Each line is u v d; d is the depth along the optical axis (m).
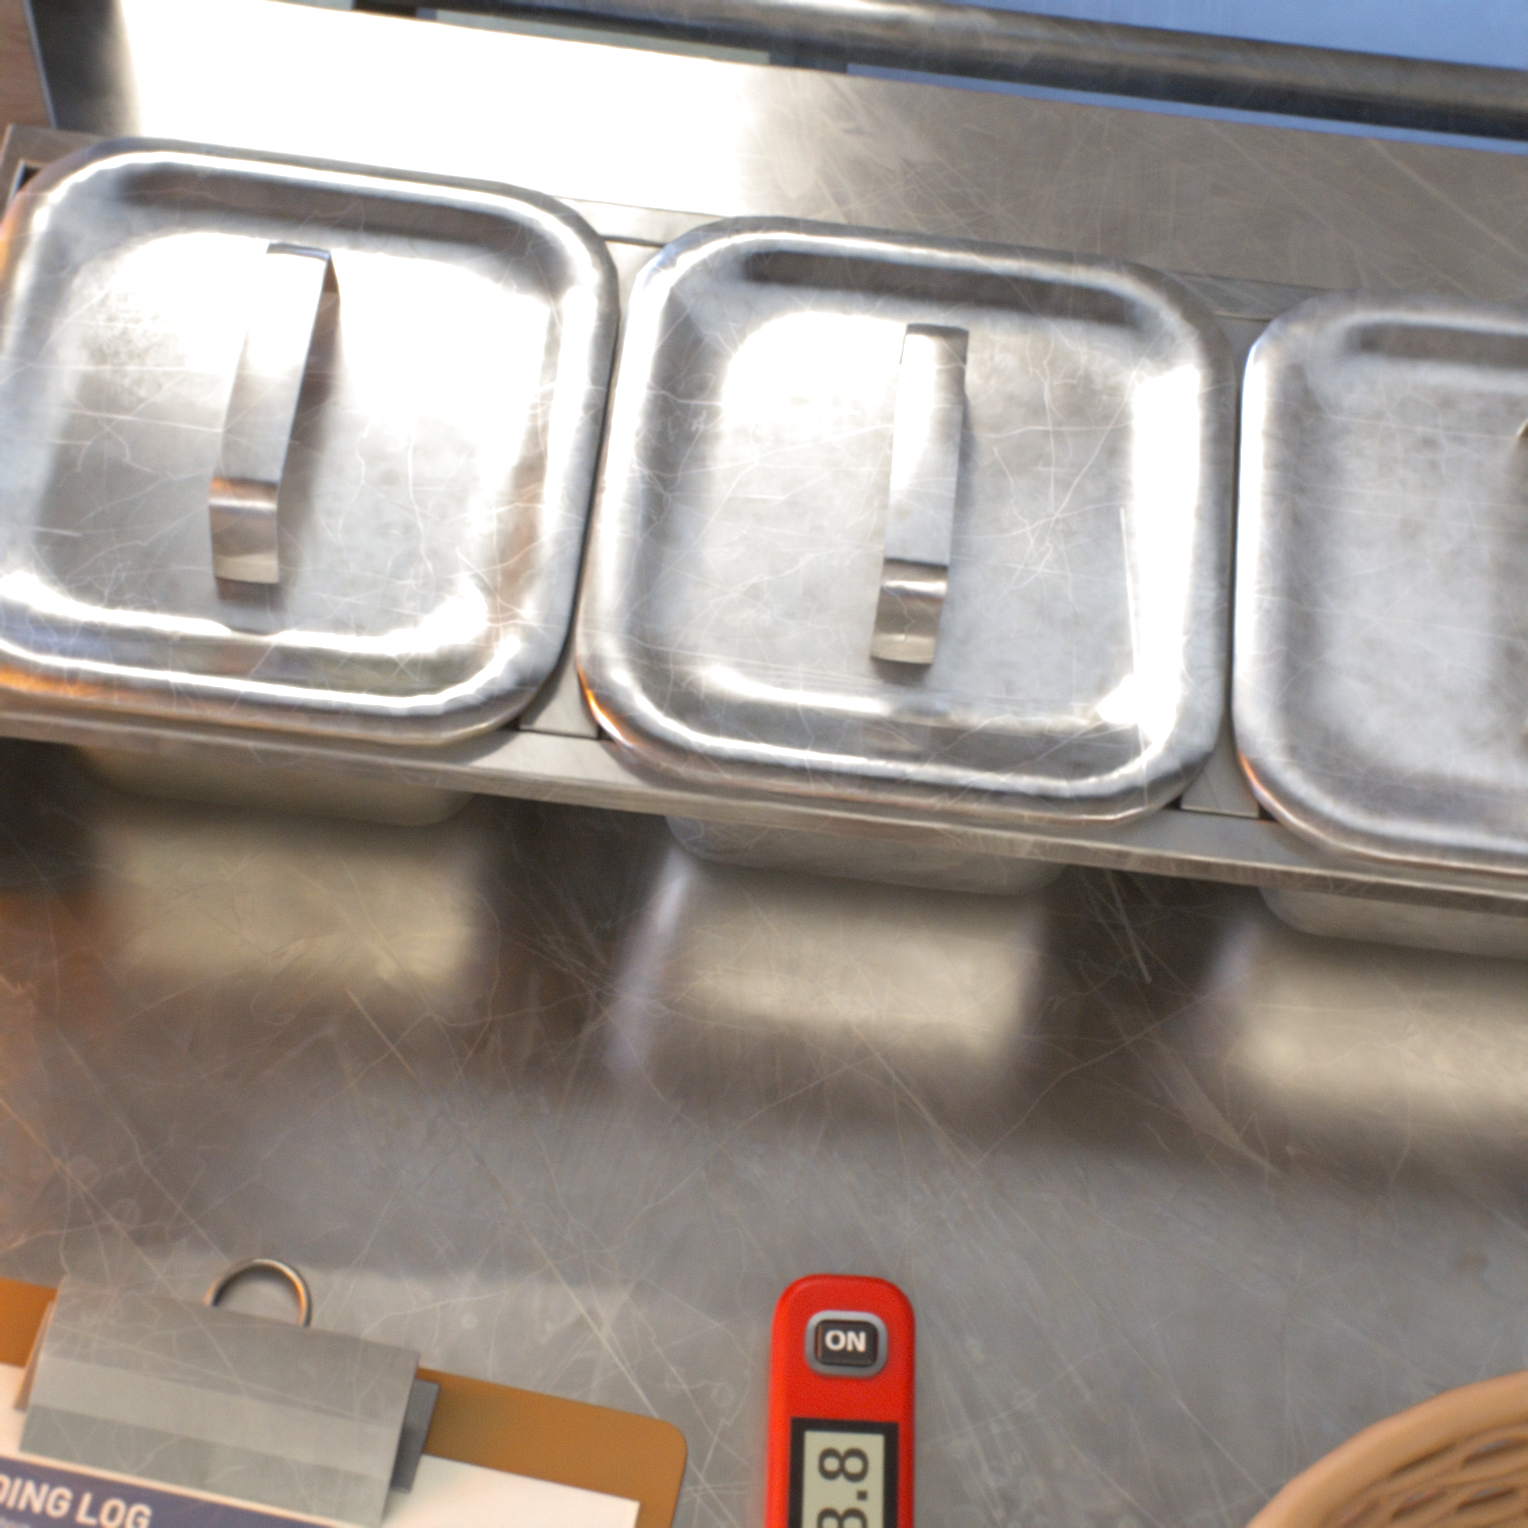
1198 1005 0.835
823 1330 0.761
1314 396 0.809
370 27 0.984
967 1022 0.827
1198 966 0.841
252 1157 0.794
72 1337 0.750
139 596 0.754
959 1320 0.786
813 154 0.972
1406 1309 0.796
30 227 0.802
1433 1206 0.811
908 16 1.111
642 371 0.794
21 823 0.837
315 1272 0.780
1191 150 0.984
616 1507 0.752
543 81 0.979
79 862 0.832
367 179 0.818
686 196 0.960
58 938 0.821
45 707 0.741
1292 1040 0.832
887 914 0.842
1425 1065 0.831
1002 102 0.988
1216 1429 0.777
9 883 0.828
